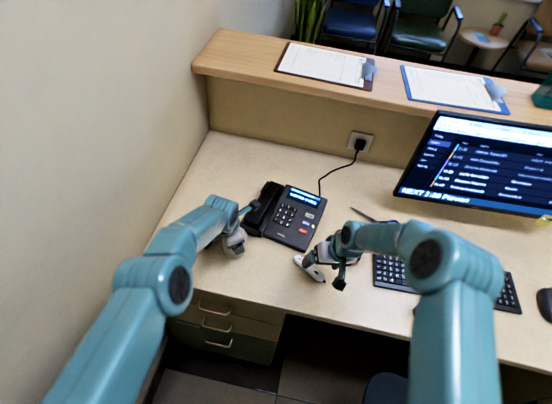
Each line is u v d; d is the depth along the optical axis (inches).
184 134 44.07
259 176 48.29
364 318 36.06
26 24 18.17
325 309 36.30
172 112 38.85
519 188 38.85
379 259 40.09
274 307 36.19
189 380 56.78
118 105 27.93
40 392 26.06
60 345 27.18
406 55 135.71
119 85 27.47
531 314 38.30
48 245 23.30
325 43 138.12
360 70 43.29
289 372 59.09
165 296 18.24
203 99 48.44
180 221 23.50
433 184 40.08
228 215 28.57
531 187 38.52
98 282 30.78
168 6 32.67
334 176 49.78
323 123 49.01
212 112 51.42
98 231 29.01
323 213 44.98
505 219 47.50
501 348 35.40
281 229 41.13
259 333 45.05
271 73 40.98
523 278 41.35
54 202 22.97
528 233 46.21
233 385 56.94
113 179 29.59
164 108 36.57
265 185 44.98
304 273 38.88
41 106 20.19
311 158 51.87
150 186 37.32
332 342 63.17
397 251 20.71
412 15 124.69
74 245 26.14
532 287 40.64
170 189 43.38
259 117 50.43
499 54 129.04
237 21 56.89
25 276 21.85
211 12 44.19
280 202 42.60
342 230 28.94
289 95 46.63
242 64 41.74
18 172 19.58
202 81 46.43
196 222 24.05
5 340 21.45
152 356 17.22
